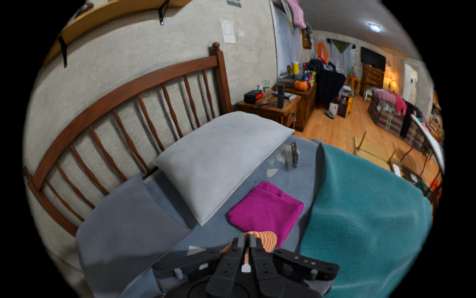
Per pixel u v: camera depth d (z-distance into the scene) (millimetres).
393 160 845
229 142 507
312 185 457
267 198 441
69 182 265
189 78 733
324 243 272
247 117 669
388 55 1173
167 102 638
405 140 990
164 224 321
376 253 153
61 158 234
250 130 561
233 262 69
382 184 338
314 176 484
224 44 806
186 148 526
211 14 586
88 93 302
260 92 965
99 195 467
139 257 223
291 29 1254
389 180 325
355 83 3011
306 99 1383
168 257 312
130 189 403
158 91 616
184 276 59
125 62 395
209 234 379
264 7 884
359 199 342
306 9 1327
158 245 270
